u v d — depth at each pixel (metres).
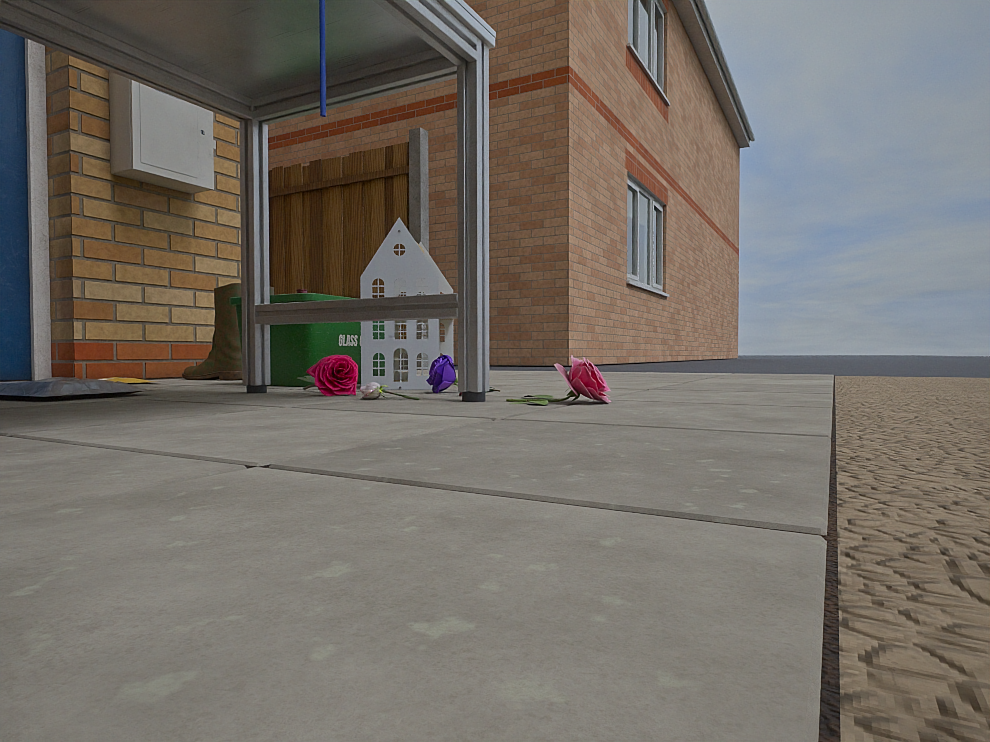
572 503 0.416
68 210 2.234
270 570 0.281
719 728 0.162
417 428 0.822
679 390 1.675
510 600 0.246
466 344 1.287
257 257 1.577
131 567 0.286
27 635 0.216
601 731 0.161
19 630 0.220
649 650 0.205
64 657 0.201
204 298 2.703
